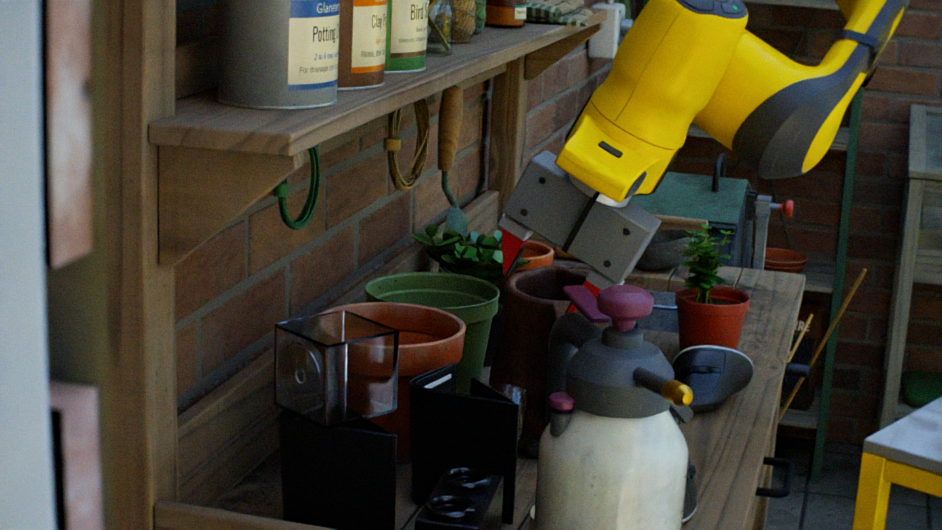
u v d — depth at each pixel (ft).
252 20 3.967
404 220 6.719
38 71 0.439
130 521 4.059
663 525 3.877
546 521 3.928
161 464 4.065
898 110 12.605
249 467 4.914
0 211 0.422
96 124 0.477
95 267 0.490
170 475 4.129
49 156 0.484
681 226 7.780
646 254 7.581
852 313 13.142
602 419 3.831
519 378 5.071
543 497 3.933
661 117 4.074
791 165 4.198
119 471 4.028
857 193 12.872
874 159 12.761
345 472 4.286
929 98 12.522
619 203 4.250
